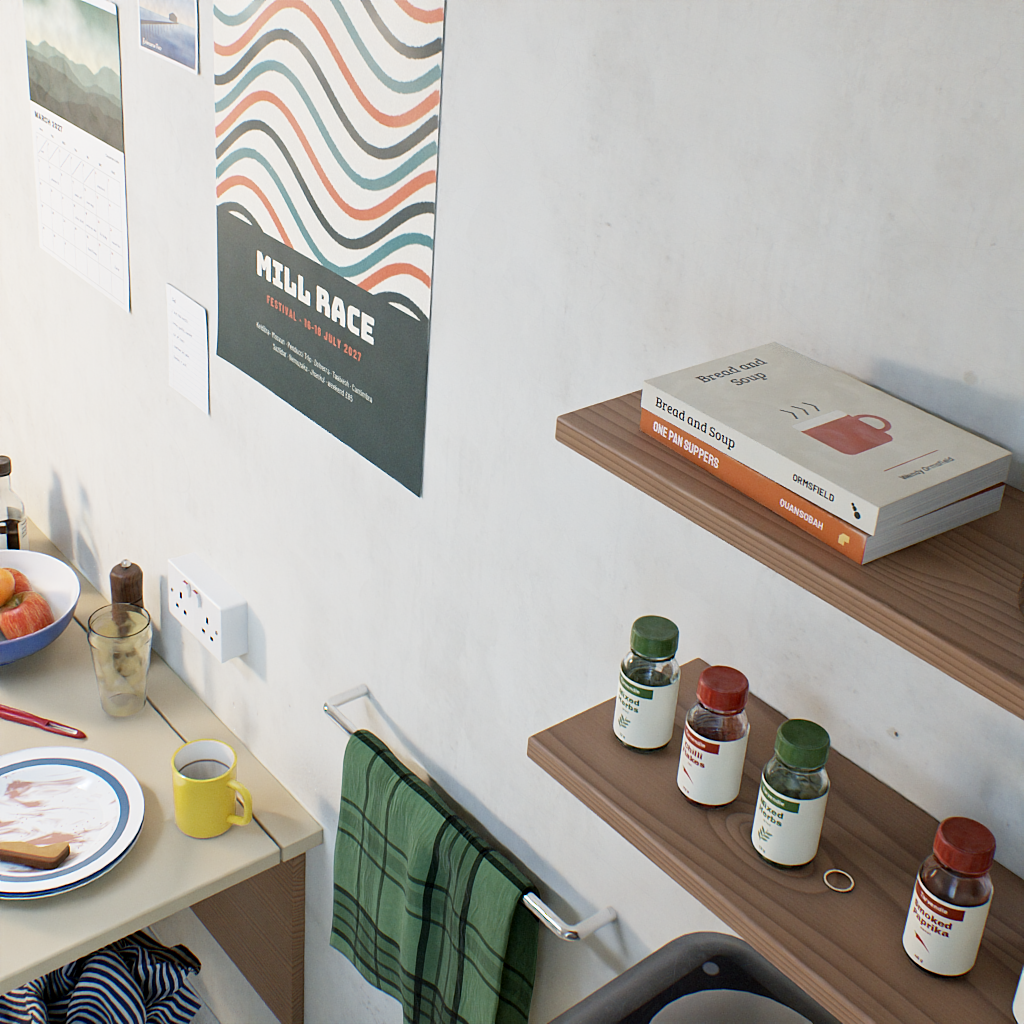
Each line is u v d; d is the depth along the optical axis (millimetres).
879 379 1054
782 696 1202
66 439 2355
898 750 1116
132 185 1959
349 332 1604
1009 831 1050
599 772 1129
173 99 1814
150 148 1893
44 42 2078
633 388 1263
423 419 1527
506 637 1497
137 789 1929
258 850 1883
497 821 1586
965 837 934
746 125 1100
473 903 1523
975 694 1048
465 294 1425
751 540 919
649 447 1009
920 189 992
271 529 1857
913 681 1090
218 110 1727
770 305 1120
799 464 913
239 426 1865
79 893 1805
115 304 2088
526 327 1361
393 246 1501
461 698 1590
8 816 1896
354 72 1486
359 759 1654
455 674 1589
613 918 1447
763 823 1038
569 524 1374
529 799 1528
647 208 1202
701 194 1151
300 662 1874
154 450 2091
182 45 1759
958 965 952
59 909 1780
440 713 1631
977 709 1049
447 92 1378
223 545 1979
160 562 2162
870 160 1019
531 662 1472
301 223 1633
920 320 1015
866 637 1117
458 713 1601
